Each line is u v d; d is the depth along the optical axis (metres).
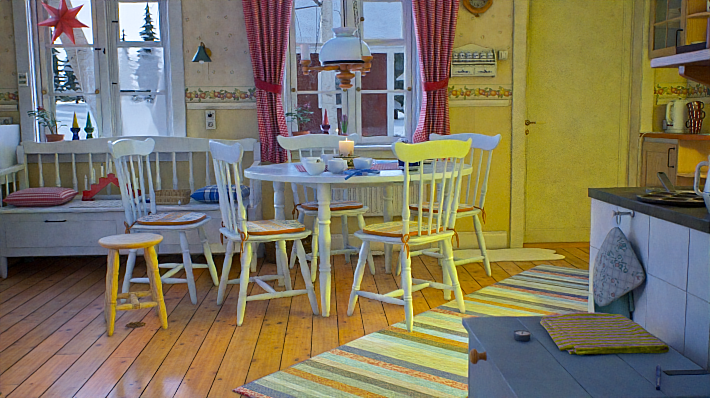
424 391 2.612
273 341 3.231
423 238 3.365
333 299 3.959
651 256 1.807
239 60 5.124
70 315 3.693
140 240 3.385
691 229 1.607
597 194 2.139
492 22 5.184
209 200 4.676
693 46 1.340
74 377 2.807
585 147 5.498
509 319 1.784
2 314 3.725
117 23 5.208
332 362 2.930
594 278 1.990
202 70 5.119
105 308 3.548
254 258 4.654
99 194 5.191
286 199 5.266
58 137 5.042
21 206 4.642
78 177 5.168
